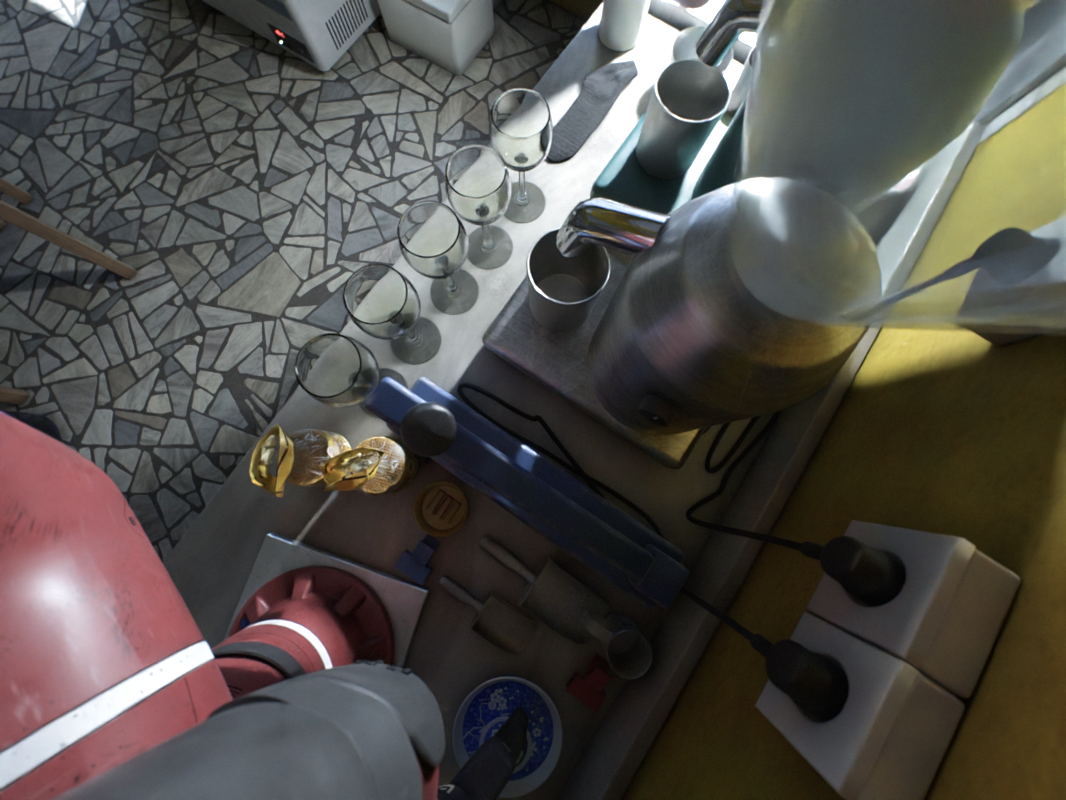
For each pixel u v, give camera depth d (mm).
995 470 271
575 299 522
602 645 480
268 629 390
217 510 523
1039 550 223
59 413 1404
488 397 550
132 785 85
